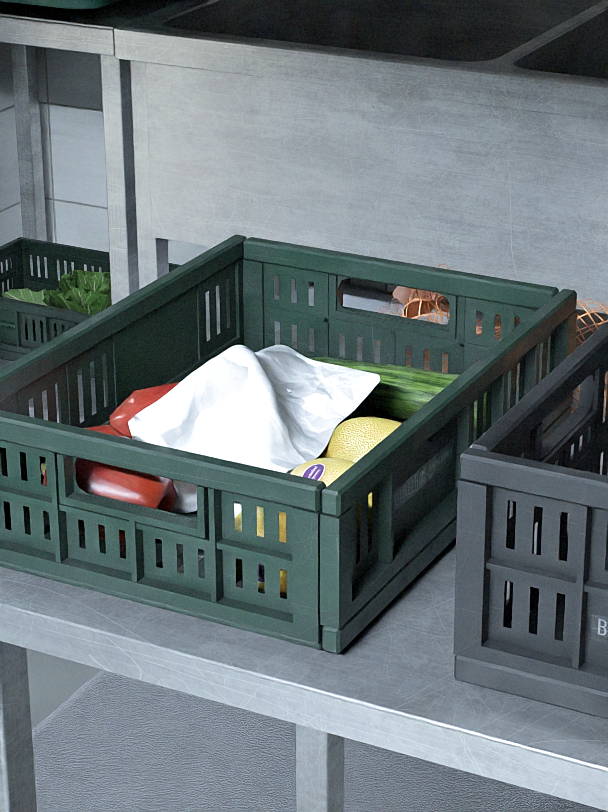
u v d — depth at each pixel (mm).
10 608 1352
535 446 1270
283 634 1289
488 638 1234
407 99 2866
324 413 1481
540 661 1210
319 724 1264
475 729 1210
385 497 1307
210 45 2979
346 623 1277
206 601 1309
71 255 3820
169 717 2897
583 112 2742
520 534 1197
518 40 3417
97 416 1525
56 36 3102
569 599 1197
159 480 1382
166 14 3127
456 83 2815
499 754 1207
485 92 2799
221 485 1270
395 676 1266
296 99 2950
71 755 2809
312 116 2948
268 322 1687
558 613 1314
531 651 1220
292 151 2984
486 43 3445
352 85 2892
